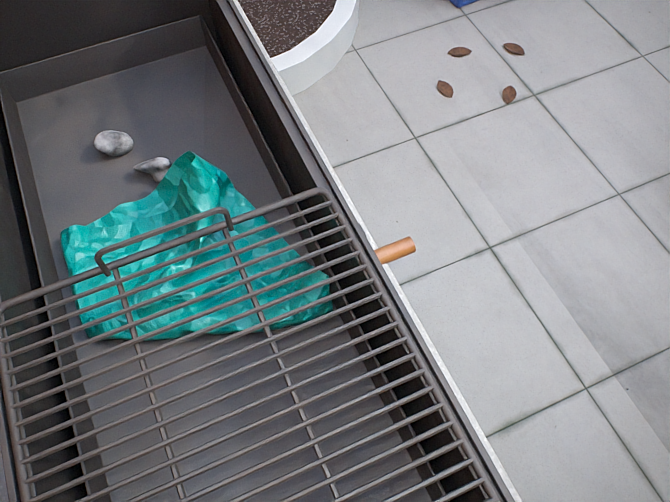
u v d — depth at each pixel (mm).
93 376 499
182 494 455
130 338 677
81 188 806
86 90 899
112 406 486
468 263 1469
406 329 518
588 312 1400
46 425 568
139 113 875
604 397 1296
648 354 1346
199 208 701
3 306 533
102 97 892
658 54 1841
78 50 863
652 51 1848
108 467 461
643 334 1370
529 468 1223
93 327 677
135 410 651
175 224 528
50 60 856
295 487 609
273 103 665
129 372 673
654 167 1617
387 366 500
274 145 819
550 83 1781
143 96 892
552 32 1896
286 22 1816
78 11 824
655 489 1200
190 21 900
